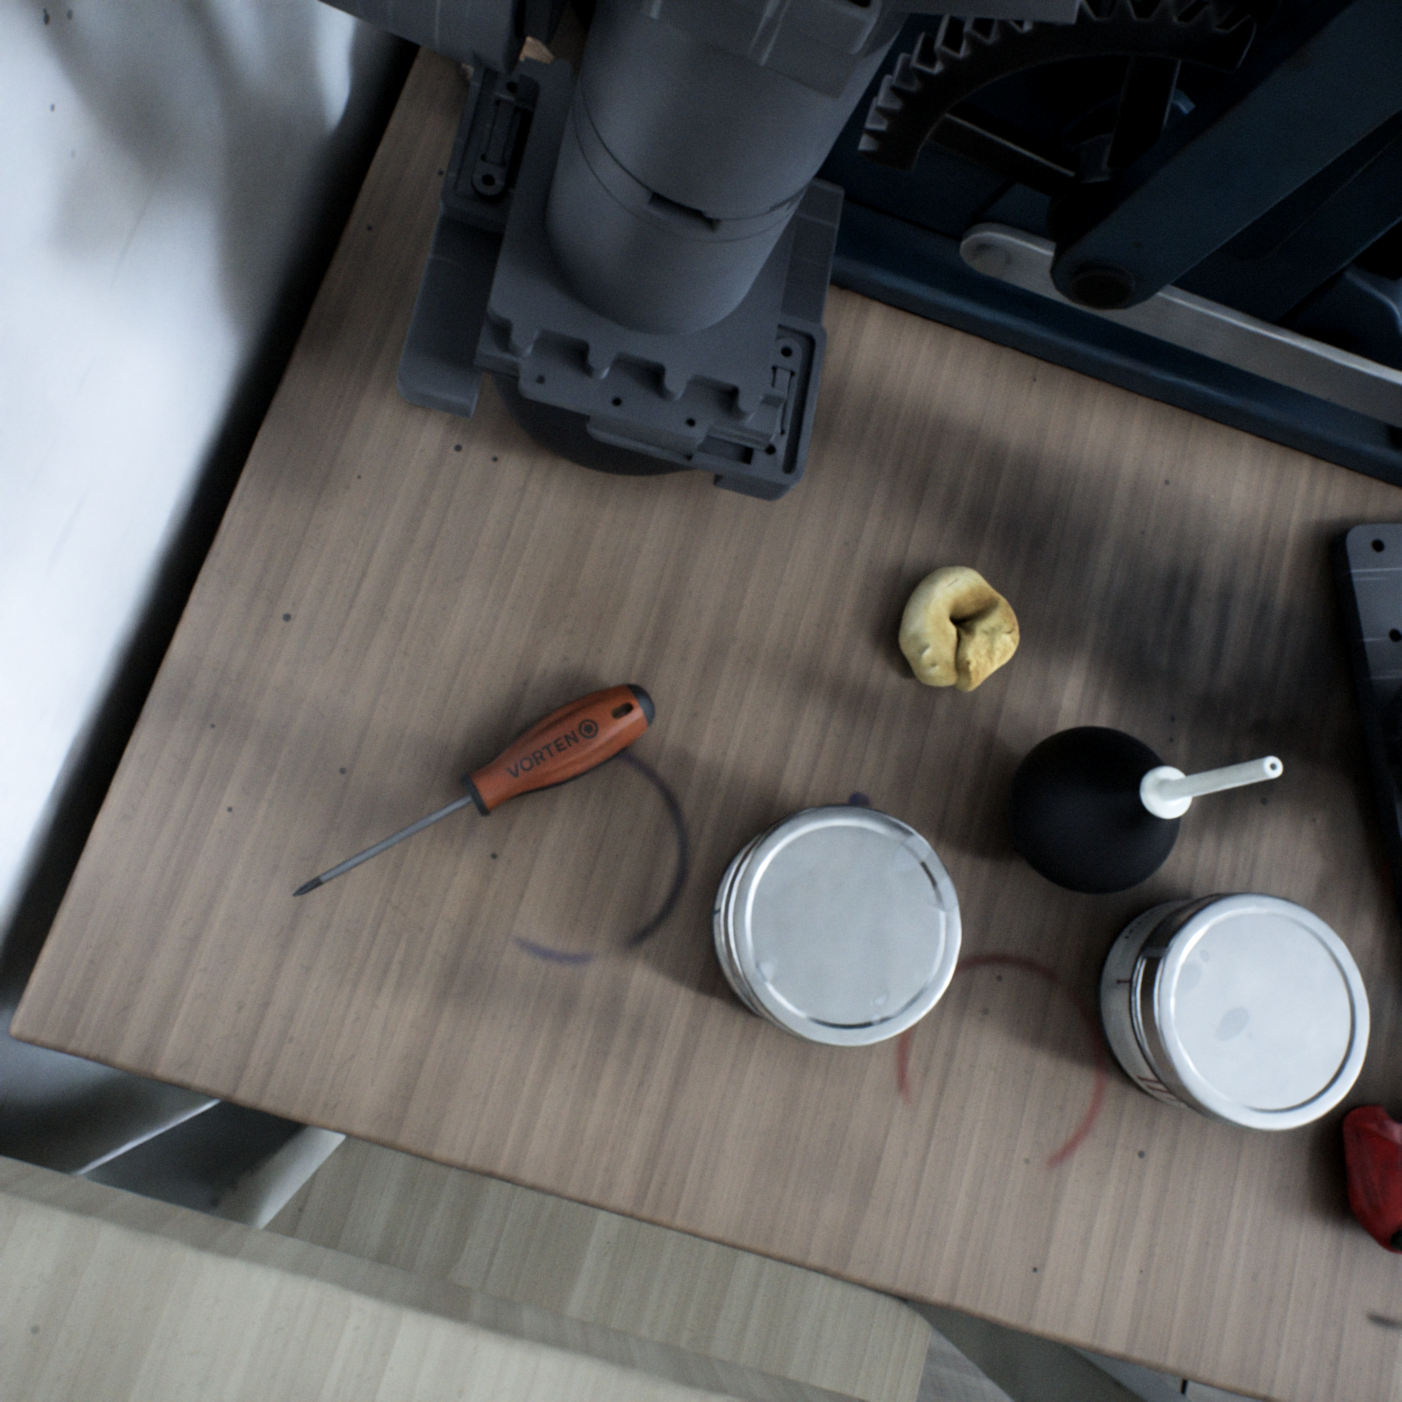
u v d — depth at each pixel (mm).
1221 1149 481
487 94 340
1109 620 520
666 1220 447
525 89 328
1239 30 317
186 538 504
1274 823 512
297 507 480
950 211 506
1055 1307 460
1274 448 549
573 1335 358
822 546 508
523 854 466
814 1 181
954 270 521
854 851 433
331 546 479
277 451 483
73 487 395
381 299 502
